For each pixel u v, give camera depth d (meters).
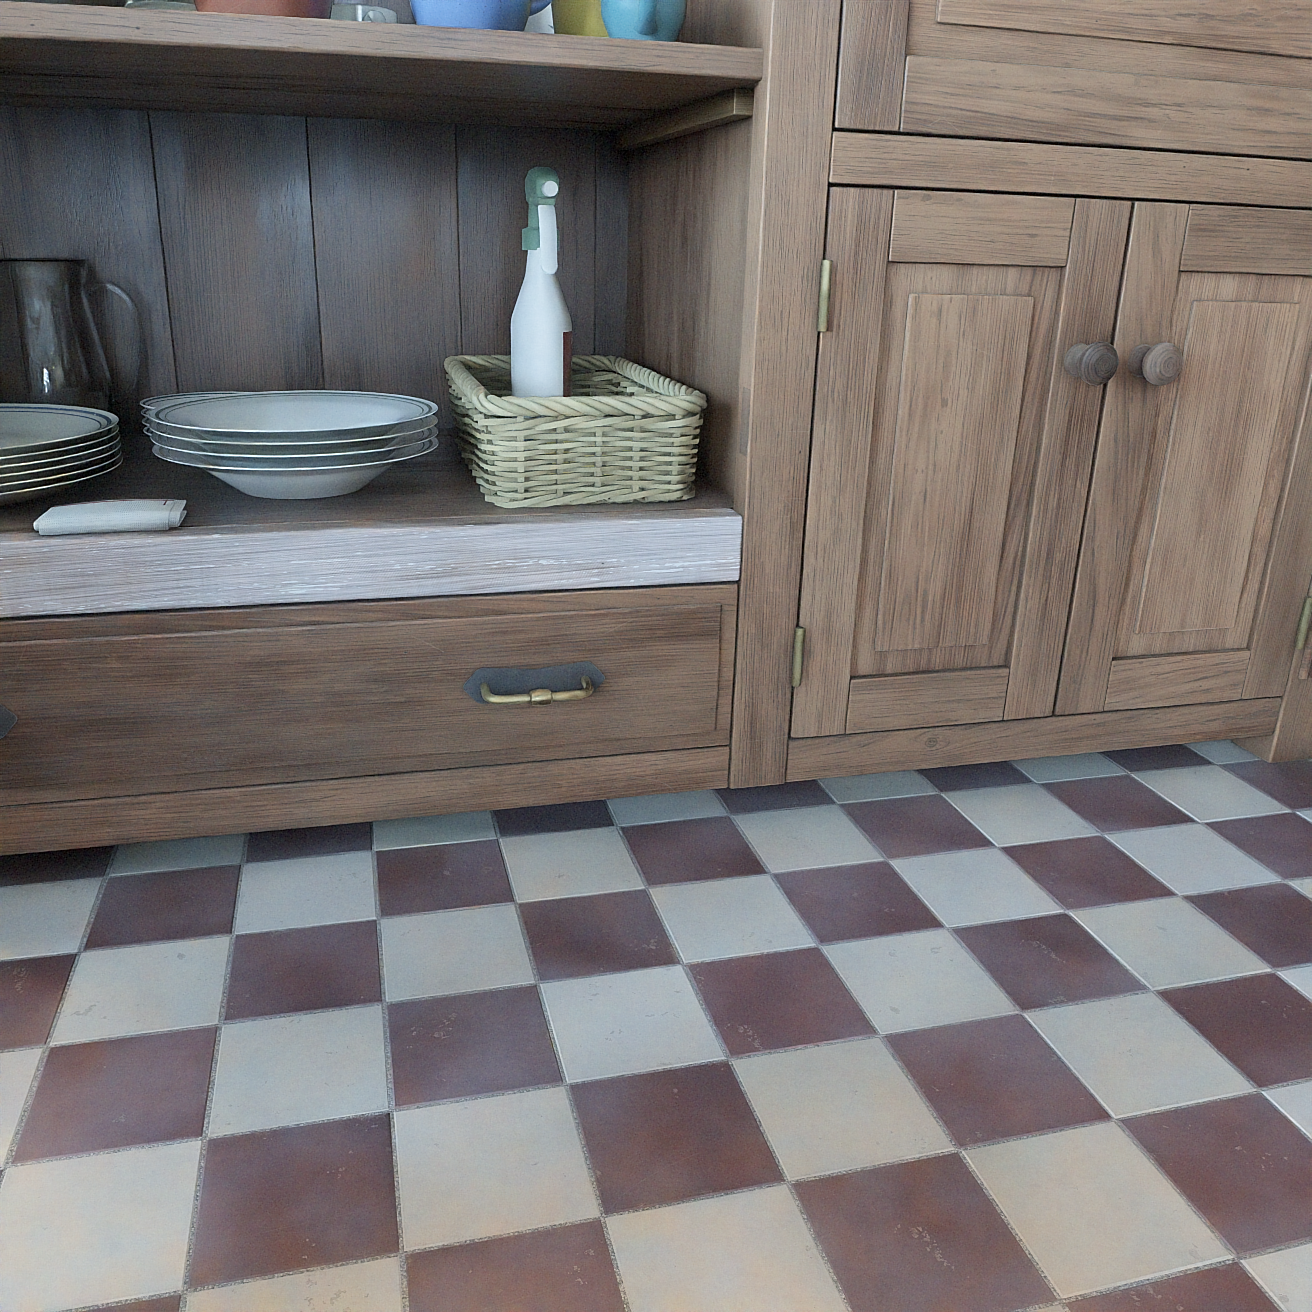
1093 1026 0.727
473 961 0.777
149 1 0.940
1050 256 0.870
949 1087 0.671
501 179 1.173
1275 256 0.919
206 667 0.813
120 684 0.802
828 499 0.894
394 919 0.822
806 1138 0.630
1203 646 1.047
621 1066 0.682
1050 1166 0.614
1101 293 0.891
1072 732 1.037
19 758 0.802
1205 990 0.765
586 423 0.872
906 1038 0.712
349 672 0.841
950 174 0.829
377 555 0.820
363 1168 0.601
